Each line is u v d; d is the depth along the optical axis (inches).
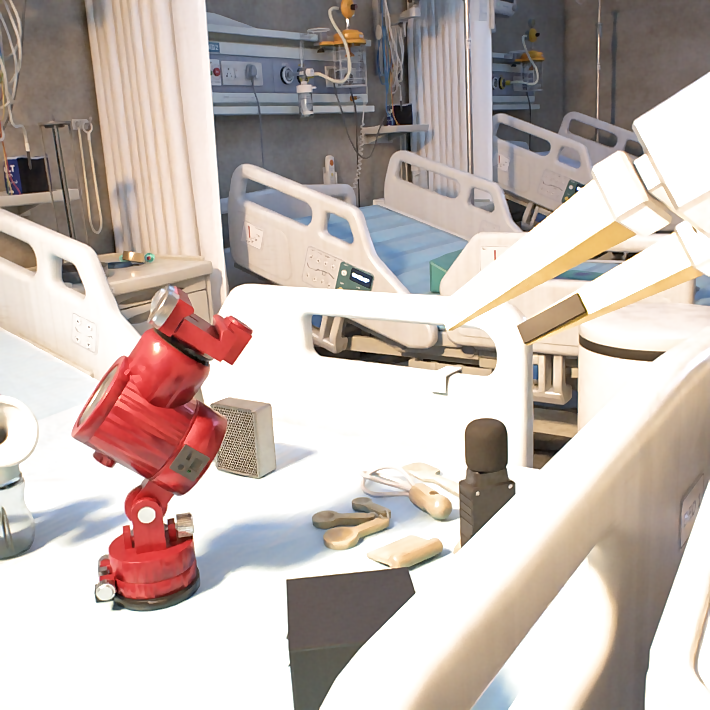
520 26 204.31
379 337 107.19
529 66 204.82
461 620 14.53
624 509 20.78
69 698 29.98
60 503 46.93
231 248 113.31
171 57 99.27
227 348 33.58
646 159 10.45
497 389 50.62
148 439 33.46
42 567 39.65
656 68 214.58
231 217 111.92
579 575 21.85
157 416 33.56
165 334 33.71
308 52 137.20
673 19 209.51
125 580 35.26
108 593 35.12
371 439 53.94
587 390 71.42
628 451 20.81
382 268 100.33
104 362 72.36
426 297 52.50
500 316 49.33
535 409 102.56
